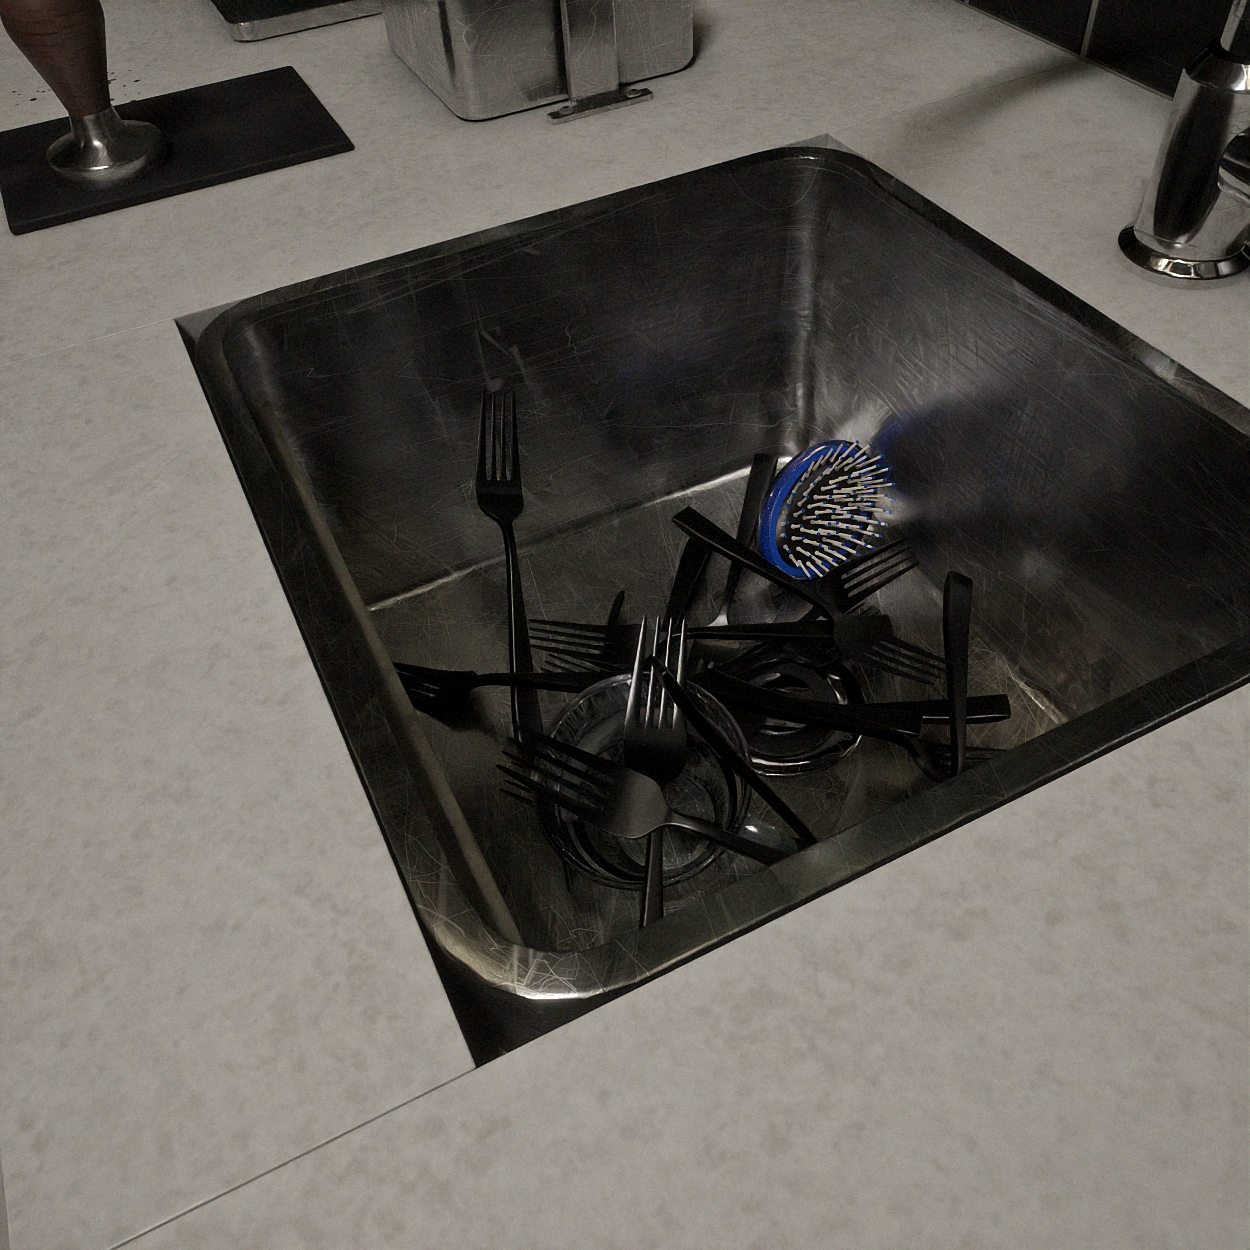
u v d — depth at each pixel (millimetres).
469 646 593
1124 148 537
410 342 522
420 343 524
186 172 560
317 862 290
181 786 308
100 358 458
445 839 340
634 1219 228
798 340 622
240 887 286
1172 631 453
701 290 578
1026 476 501
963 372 515
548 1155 237
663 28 604
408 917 277
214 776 310
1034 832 284
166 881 288
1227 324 432
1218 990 254
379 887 284
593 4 565
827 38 650
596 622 600
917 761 493
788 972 262
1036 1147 233
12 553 379
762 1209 228
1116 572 471
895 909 272
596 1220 228
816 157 546
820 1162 233
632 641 558
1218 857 277
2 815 305
